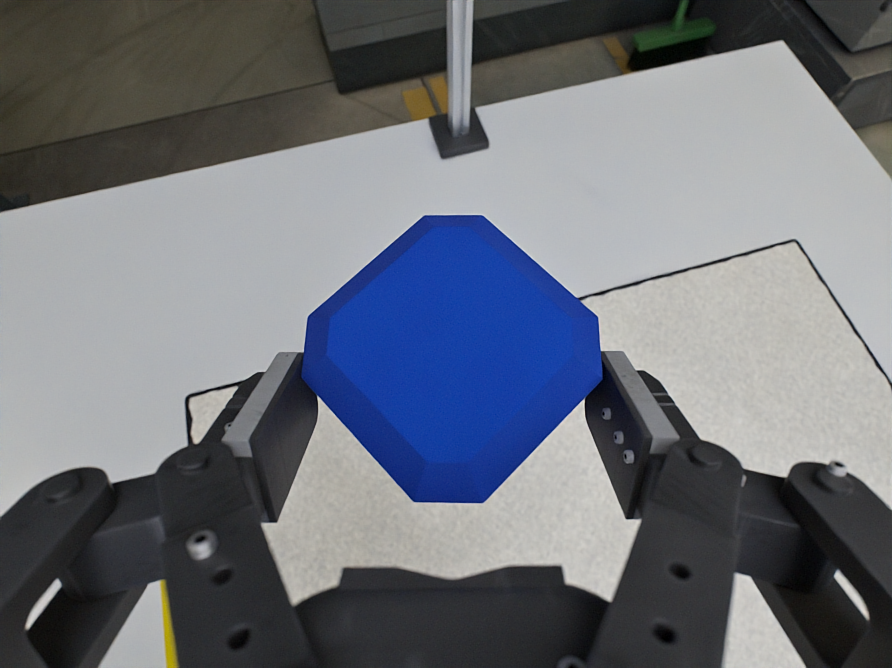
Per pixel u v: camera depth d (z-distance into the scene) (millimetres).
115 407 461
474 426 103
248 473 90
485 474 104
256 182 561
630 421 99
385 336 109
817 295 507
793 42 1372
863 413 460
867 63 1271
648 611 55
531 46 1632
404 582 65
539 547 414
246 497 76
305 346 117
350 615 60
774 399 465
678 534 64
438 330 109
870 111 1430
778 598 83
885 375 475
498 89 1582
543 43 1637
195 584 57
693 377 472
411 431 103
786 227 543
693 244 534
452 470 102
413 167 571
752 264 521
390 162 574
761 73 633
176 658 50
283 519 421
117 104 1545
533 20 1548
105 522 78
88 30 1672
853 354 483
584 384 111
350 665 55
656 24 1704
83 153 1470
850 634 77
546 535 418
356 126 1518
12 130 1502
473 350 107
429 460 101
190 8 1717
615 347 483
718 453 84
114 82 1581
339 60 1462
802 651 77
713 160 578
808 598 82
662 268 522
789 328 493
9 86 1571
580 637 58
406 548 413
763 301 504
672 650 51
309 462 439
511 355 107
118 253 524
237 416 96
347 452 443
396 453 105
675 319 495
